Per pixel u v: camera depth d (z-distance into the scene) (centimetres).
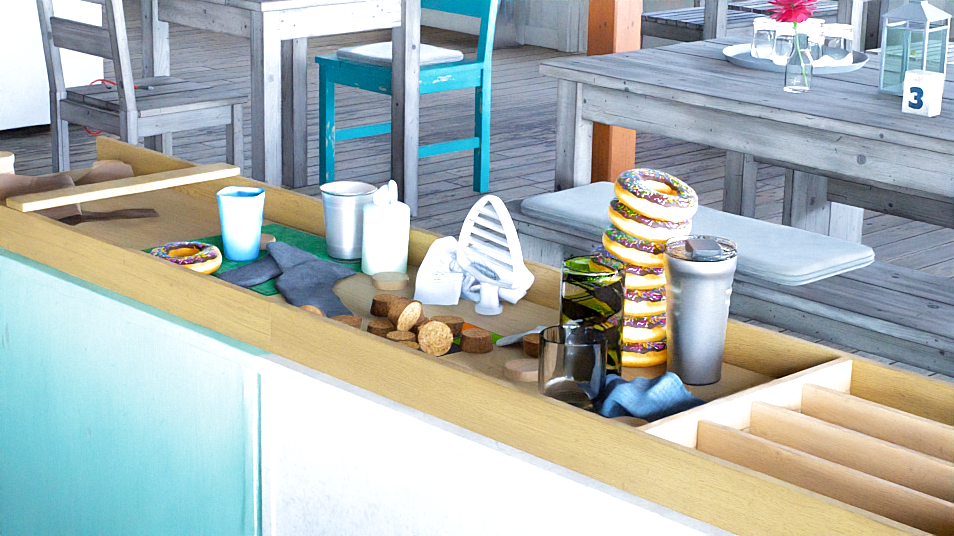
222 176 304.6
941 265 577.3
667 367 230.2
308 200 292.9
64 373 276.0
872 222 627.9
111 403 267.8
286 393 236.7
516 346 241.3
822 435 203.4
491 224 252.0
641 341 232.2
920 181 394.0
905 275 394.6
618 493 198.6
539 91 848.1
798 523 182.6
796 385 215.3
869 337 387.6
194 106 561.8
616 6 572.4
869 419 210.0
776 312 404.1
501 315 254.1
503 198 649.4
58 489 283.2
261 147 572.0
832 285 385.9
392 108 612.4
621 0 572.9
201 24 586.4
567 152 464.2
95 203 309.3
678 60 470.6
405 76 605.5
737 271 392.5
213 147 720.0
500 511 211.1
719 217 424.1
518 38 962.4
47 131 741.1
